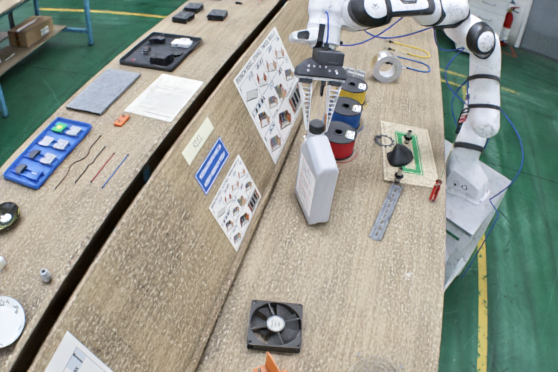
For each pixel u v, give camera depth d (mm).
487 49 1168
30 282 1017
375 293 1095
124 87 1680
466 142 1498
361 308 1060
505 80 3855
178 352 874
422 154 1519
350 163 1456
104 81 1709
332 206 1308
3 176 1288
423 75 1971
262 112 1351
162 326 847
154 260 860
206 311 982
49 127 1474
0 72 3002
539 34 4388
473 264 2199
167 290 879
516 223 2444
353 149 1505
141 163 923
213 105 1120
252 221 1202
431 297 1092
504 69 4046
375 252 1192
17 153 1375
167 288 880
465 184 1579
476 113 1368
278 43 1526
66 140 1417
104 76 1739
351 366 943
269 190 1293
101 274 731
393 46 2174
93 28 3991
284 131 1471
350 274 1134
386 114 1690
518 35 4488
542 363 1753
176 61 1874
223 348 957
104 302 726
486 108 1345
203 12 2319
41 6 4538
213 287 1020
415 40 2273
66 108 1583
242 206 1181
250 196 1224
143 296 815
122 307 762
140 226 839
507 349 1821
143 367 777
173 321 879
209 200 1055
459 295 2051
